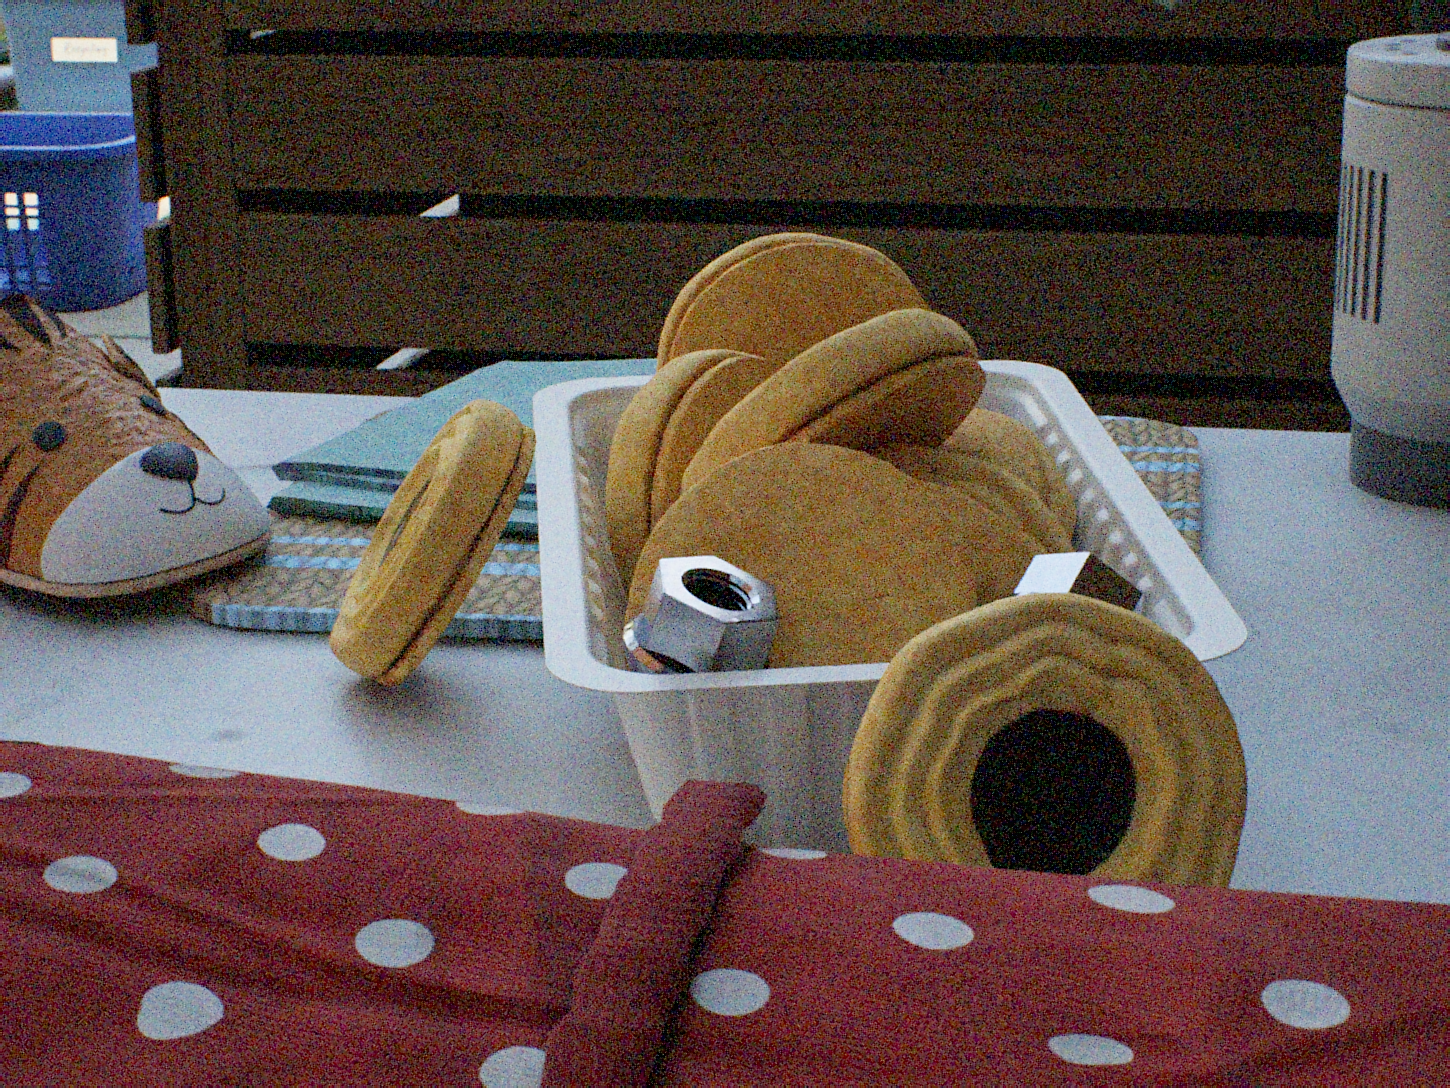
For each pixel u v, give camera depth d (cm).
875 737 39.5
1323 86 149.1
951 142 154.3
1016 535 45.6
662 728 42.1
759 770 42.7
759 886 24.0
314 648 55.5
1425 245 61.8
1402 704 51.5
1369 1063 21.5
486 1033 22.3
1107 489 49.2
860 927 23.3
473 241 162.0
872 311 54.3
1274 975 22.6
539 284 161.9
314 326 165.8
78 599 58.8
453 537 50.2
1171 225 168.7
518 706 52.1
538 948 23.2
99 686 53.5
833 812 43.4
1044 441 53.4
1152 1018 22.1
